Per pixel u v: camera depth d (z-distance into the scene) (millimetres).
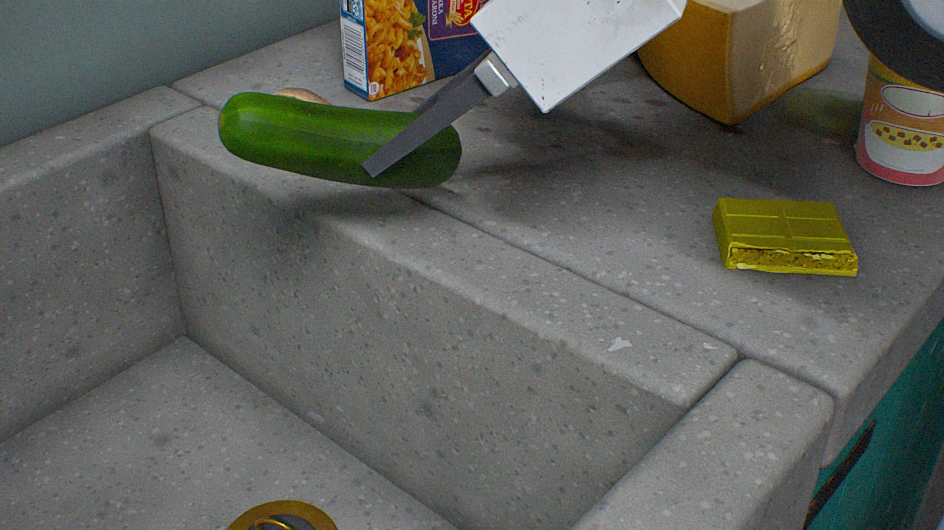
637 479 491
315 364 784
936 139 699
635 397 564
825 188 724
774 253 634
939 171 718
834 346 575
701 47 768
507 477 679
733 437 514
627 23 493
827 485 703
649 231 676
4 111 775
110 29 820
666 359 566
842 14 1014
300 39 954
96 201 797
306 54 924
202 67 905
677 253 654
